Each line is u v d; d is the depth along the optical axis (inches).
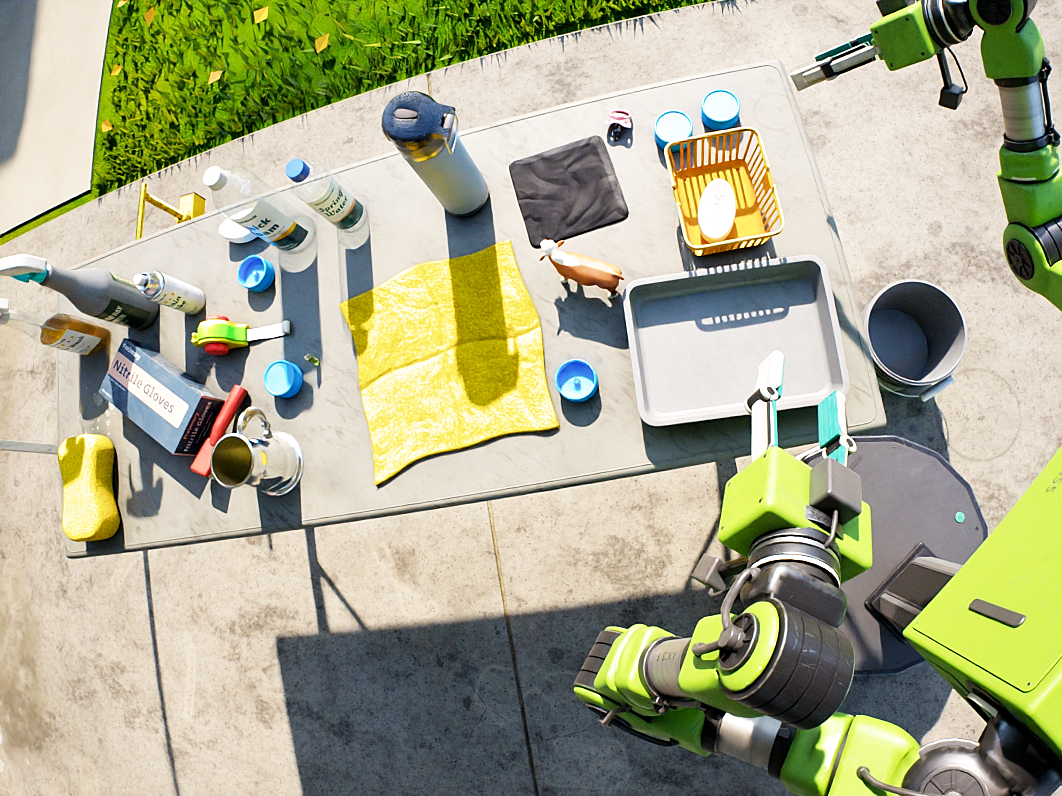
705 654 16.06
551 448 36.80
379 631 68.03
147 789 72.20
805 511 16.10
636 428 35.92
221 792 69.85
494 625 65.49
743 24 67.72
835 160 63.74
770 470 16.63
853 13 65.08
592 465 36.19
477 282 38.82
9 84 96.17
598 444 36.26
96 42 91.19
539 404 37.02
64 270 36.54
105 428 44.09
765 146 36.26
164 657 73.62
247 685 70.67
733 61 67.44
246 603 71.90
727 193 34.54
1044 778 14.75
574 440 36.58
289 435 40.42
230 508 40.84
